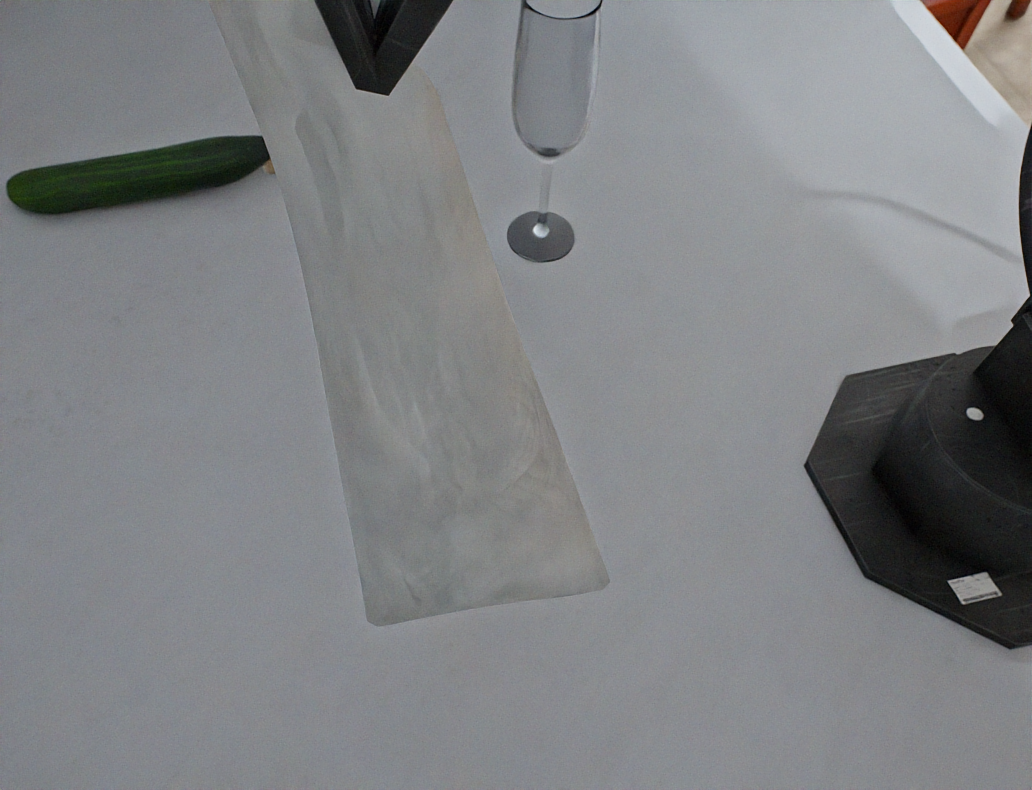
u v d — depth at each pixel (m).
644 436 0.650
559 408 0.661
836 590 0.591
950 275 0.748
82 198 0.729
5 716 0.532
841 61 0.898
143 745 0.524
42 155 0.781
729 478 0.634
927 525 0.589
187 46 0.870
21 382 0.655
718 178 0.804
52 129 0.799
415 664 0.552
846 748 0.538
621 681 0.552
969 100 0.873
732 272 0.743
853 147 0.831
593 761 0.526
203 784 0.514
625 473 0.632
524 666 0.554
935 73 0.889
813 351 0.700
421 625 0.565
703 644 0.567
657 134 0.834
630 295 0.725
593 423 0.654
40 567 0.580
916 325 0.717
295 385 0.663
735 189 0.797
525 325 0.703
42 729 0.528
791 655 0.566
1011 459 0.555
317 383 0.664
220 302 0.703
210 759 0.521
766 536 0.610
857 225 0.777
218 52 0.869
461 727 0.533
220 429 0.639
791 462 0.643
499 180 0.793
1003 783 0.534
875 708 0.552
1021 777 0.537
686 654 0.563
